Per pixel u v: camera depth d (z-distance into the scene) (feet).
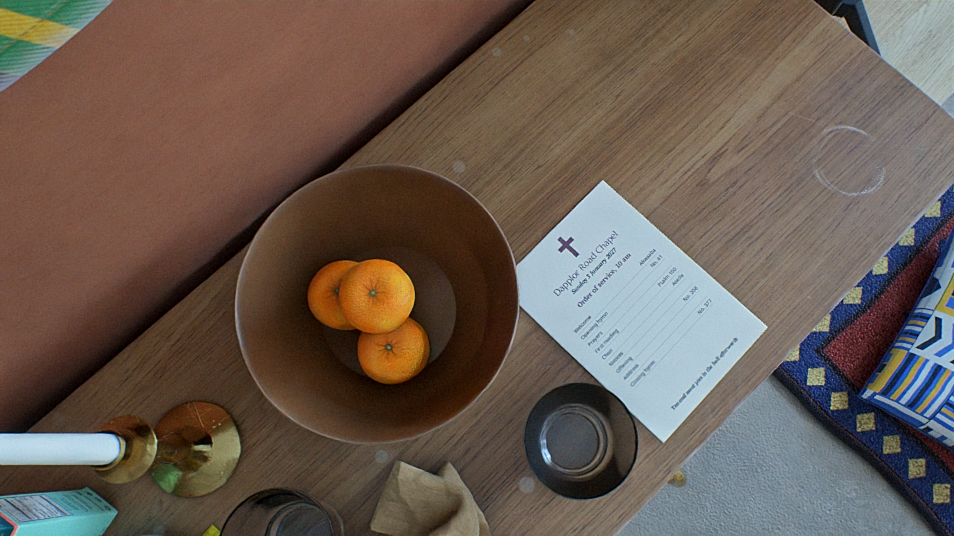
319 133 2.190
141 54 1.451
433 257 2.173
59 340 1.997
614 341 2.161
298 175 2.288
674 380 2.132
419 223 2.143
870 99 2.360
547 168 2.307
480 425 2.111
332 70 1.989
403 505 1.956
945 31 3.524
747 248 2.238
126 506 2.060
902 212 2.264
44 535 1.752
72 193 1.603
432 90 2.377
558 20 2.438
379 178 2.060
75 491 1.999
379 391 2.051
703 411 2.117
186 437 2.019
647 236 2.241
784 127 2.337
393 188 2.083
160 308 2.277
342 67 2.014
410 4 2.028
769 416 4.683
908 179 2.291
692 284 2.203
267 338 1.989
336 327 2.032
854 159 2.309
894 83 2.374
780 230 2.252
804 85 2.374
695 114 2.350
